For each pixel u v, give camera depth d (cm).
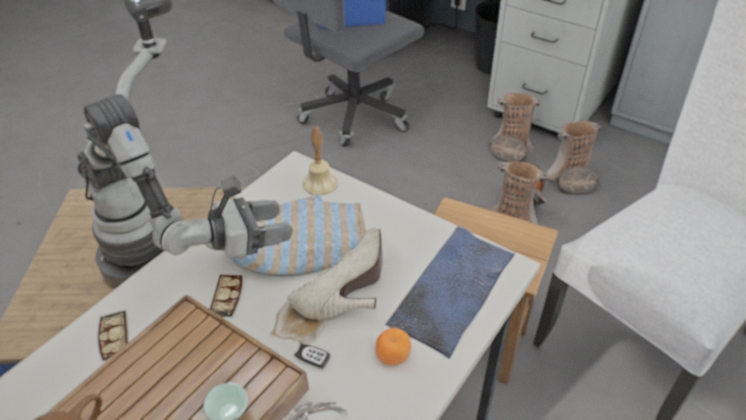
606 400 183.6
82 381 100.0
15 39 349.3
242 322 114.4
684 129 172.2
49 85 313.5
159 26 359.6
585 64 246.0
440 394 103.3
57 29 357.8
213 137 280.4
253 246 103.5
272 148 274.1
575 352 195.9
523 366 192.3
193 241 99.9
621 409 181.5
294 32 256.7
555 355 195.1
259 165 265.5
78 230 145.1
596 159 266.9
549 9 241.7
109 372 101.5
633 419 179.1
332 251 123.0
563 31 243.5
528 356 194.9
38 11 374.9
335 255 123.0
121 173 118.2
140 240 125.2
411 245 128.4
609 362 193.1
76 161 268.3
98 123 92.2
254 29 356.2
